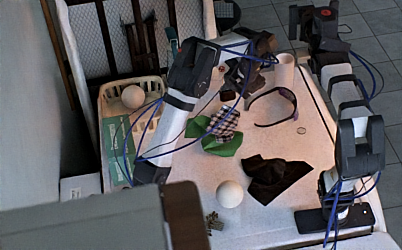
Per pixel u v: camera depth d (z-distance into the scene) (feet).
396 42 12.275
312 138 6.094
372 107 10.988
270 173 5.726
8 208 3.980
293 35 5.286
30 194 4.689
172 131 5.242
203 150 6.080
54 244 1.029
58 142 6.415
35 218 1.070
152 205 1.072
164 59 6.767
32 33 5.976
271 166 5.713
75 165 7.376
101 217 1.064
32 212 1.080
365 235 5.394
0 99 4.261
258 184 5.693
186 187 1.100
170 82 5.229
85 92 6.725
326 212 5.220
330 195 4.741
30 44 5.768
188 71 5.175
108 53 6.528
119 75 6.791
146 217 1.056
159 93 6.669
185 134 6.247
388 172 9.888
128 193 1.095
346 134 4.168
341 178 4.384
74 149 7.526
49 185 5.515
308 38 5.044
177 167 5.942
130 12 6.268
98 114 6.540
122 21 6.243
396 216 9.264
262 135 6.172
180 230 1.034
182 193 1.091
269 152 5.999
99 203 1.084
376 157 4.239
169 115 5.223
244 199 5.605
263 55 5.955
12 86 4.705
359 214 5.352
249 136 6.174
